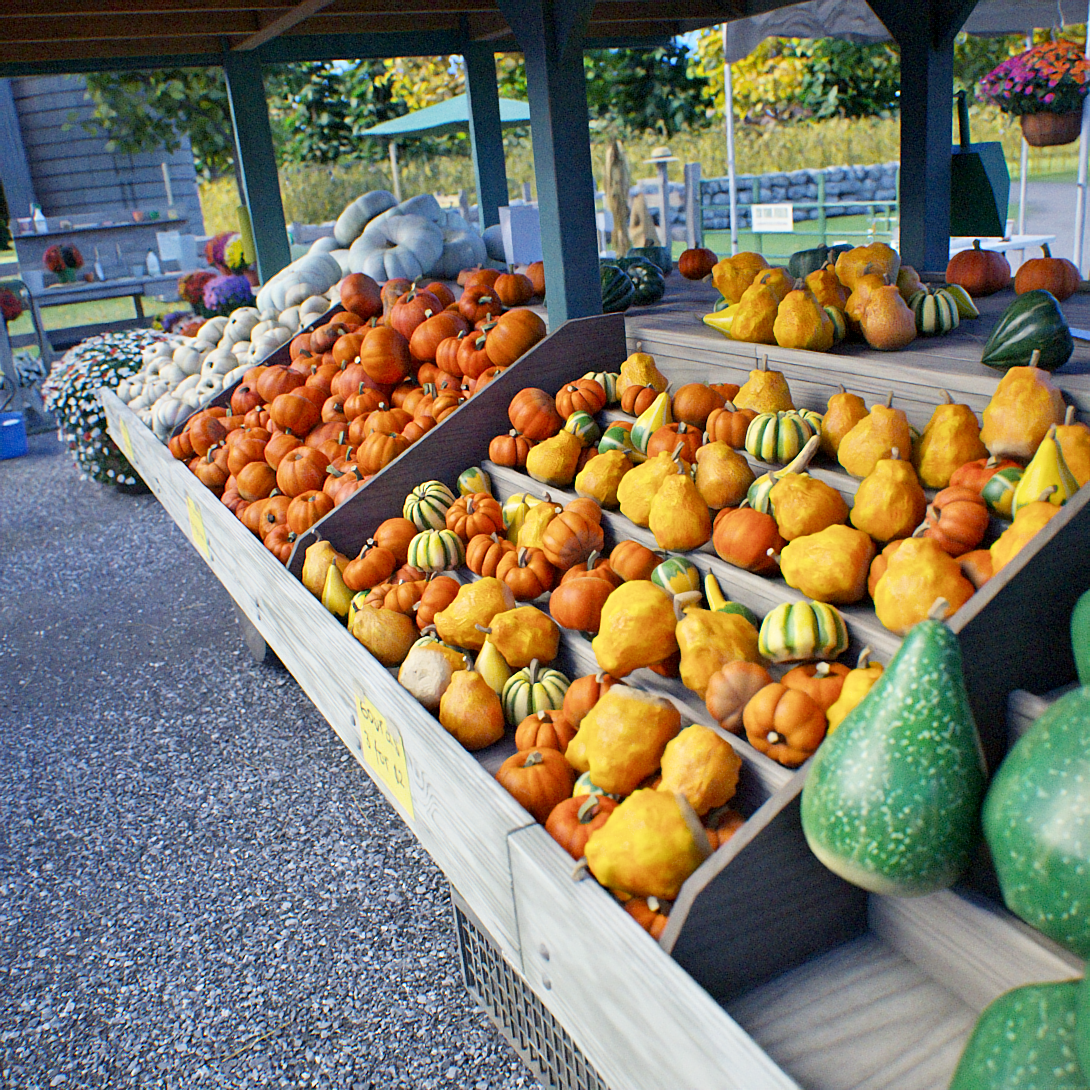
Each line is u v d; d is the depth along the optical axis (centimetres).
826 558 129.5
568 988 106.7
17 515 597.0
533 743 137.7
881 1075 88.6
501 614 149.7
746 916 97.1
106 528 554.8
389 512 206.4
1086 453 125.2
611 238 1265.5
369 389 258.6
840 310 193.5
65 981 228.0
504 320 218.1
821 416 165.9
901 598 118.5
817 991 98.2
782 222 1048.1
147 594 454.5
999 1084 67.3
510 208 394.8
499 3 226.2
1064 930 77.0
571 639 150.5
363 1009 212.7
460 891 132.9
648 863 99.1
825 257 257.9
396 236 381.9
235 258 904.5
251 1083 196.5
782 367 182.8
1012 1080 66.8
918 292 194.8
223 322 388.5
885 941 103.3
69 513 589.3
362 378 261.6
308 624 175.9
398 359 254.3
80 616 436.7
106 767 315.4
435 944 228.6
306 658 183.8
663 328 232.1
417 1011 210.4
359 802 285.2
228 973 225.7
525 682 147.7
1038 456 118.1
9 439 738.1
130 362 586.8
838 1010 95.8
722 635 127.1
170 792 298.3
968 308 201.7
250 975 224.3
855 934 105.0
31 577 489.1
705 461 159.1
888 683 89.0
